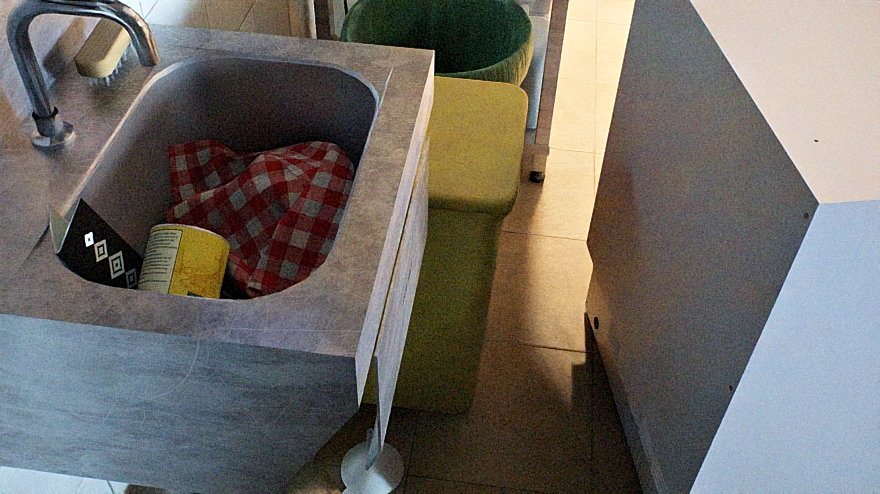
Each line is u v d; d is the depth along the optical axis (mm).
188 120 976
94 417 774
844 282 945
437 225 1284
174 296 699
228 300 699
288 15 1791
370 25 1705
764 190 964
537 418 1666
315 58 953
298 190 890
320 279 718
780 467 1227
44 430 802
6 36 818
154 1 1154
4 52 817
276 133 1010
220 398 725
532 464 1595
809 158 902
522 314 1854
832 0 1143
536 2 2138
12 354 720
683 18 1159
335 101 971
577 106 2402
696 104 1135
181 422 760
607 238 1574
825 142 923
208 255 801
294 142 1014
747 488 1261
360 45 974
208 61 957
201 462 805
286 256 868
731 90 1029
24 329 692
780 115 956
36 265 721
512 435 1638
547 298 1889
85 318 681
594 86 2474
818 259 912
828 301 965
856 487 1300
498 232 1307
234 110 996
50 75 901
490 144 1309
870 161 901
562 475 1580
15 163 813
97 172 821
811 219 869
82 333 685
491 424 1654
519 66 1559
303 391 701
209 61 958
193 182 984
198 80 964
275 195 893
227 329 676
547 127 2042
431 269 1359
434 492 1549
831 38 1074
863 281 947
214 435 768
